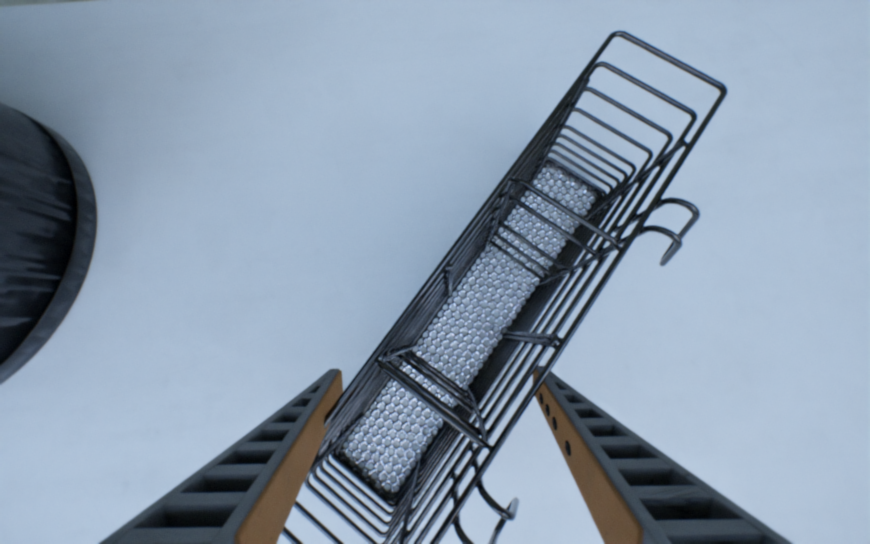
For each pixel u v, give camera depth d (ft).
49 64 0.957
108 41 0.967
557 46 0.915
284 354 0.767
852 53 0.882
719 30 0.909
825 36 0.895
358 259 0.808
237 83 0.923
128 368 0.771
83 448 0.738
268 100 0.909
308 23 0.958
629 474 0.270
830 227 0.787
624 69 0.893
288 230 0.829
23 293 0.706
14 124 0.752
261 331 0.779
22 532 0.707
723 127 0.849
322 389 0.399
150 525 0.231
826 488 0.677
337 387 0.434
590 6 0.939
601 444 0.298
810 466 0.686
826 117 0.846
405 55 0.925
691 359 0.736
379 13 0.957
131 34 0.970
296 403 0.373
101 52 0.960
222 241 0.829
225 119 0.901
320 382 0.417
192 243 0.830
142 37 0.966
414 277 0.794
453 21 0.943
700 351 0.739
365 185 0.848
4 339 0.708
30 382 0.772
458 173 0.846
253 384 0.755
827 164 0.820
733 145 0.838
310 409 0.357
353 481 0.707
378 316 0.778
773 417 0.707
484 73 0.905
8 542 0.704
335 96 0.905
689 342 0.744
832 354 0.729
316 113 0.896
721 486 0.684
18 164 0.707
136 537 0.215
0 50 0.973
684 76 0.883
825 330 0.740
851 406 0.707
